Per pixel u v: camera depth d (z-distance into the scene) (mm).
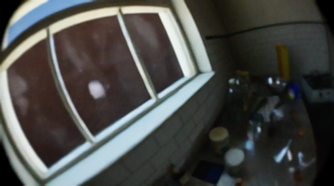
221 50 873
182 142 458
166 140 396
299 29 362
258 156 327
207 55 657
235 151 346
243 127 555
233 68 1133
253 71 1125
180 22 652
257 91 804
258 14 713
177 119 442
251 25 860
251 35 927
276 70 863
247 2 718
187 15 589
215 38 812
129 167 283
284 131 322
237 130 562
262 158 303
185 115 476
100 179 208
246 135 488
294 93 389
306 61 441
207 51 663
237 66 1269
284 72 579
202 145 551
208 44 692
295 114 327
